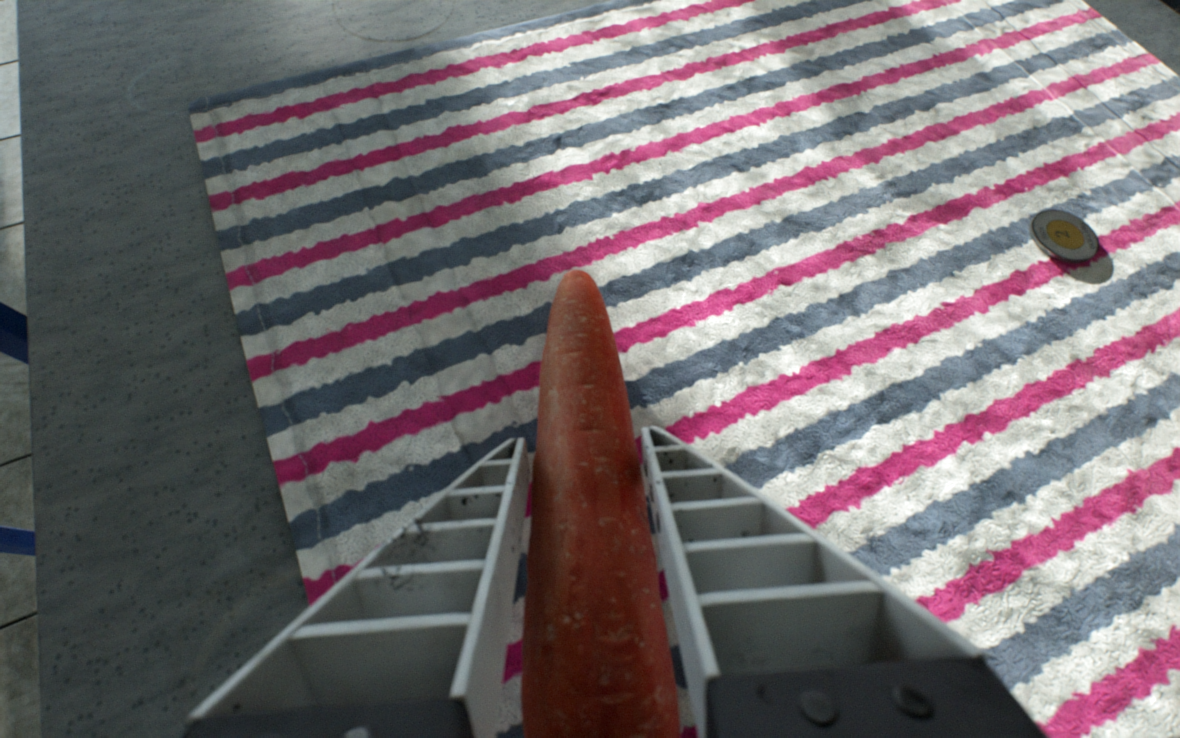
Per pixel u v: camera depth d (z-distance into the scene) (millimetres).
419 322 202
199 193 226
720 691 73
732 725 68
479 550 117
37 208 220
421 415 186
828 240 225
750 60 272
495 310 205
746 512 115
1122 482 186
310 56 264
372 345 197
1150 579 173
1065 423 194
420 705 74
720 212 229
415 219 222
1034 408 196
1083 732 154
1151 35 298
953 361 203
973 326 210
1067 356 206
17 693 906
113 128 240
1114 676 160
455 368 194
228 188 225
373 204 224
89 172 229
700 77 266
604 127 248
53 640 156
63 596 160
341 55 266
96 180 227
